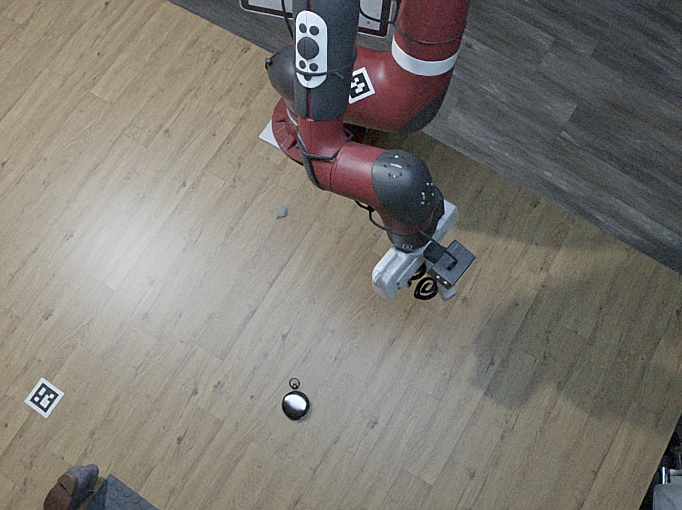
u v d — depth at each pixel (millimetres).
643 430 1362
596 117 2393
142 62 1613
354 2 916
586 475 1335
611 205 2290
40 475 1323
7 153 1537
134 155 1537
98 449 1341
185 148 1544
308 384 1386
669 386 1390
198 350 1404
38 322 1418
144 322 1421
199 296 1439
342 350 1408
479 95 2413
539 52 2473
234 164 1532
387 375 1393
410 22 1020
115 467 1331
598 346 1415
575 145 2358
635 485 1328
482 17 2517
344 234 1485
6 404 1364
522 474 1335
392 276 1148
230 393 1379
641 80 2445
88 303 1432
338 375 1392
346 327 1423
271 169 1530
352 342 1413
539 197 1516
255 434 1355
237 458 1340
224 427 1358
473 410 1373
